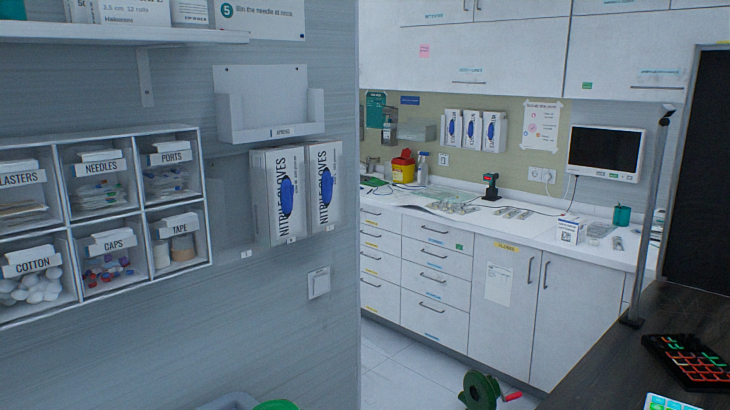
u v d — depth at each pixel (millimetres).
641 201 2574
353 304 1598
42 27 684
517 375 2627
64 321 976
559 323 2398
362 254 3232
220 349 1257
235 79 1139
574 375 1315
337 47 1344
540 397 2626
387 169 3751
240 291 1267
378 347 3115
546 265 2344
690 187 1763
